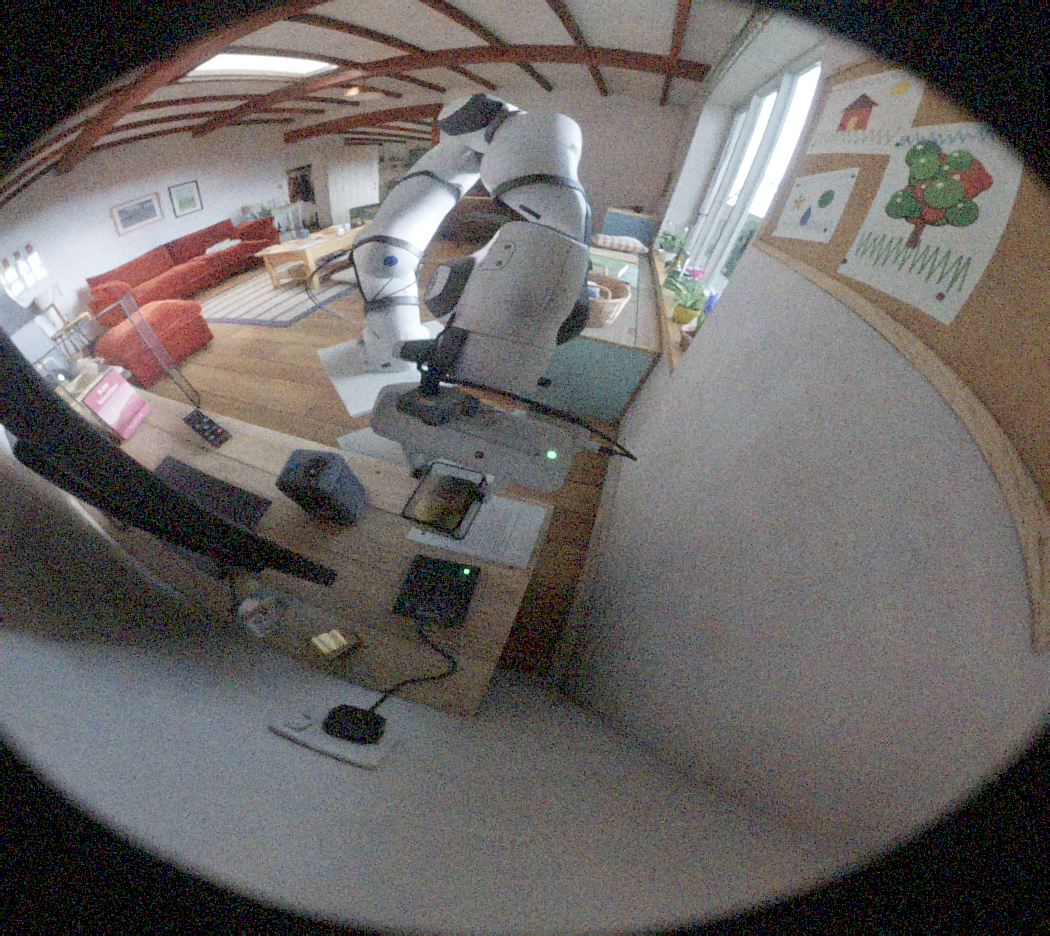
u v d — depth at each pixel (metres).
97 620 0.117
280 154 2.157
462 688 0.341
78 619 0.095
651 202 2.699
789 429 0.314
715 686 0.231
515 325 0.236
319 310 1.879
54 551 0.148
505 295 0.223
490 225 3.230
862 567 0.160
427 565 0.430
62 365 0.912
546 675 0.738
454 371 0.257
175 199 1.502
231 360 1.477
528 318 0.235
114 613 0.151
